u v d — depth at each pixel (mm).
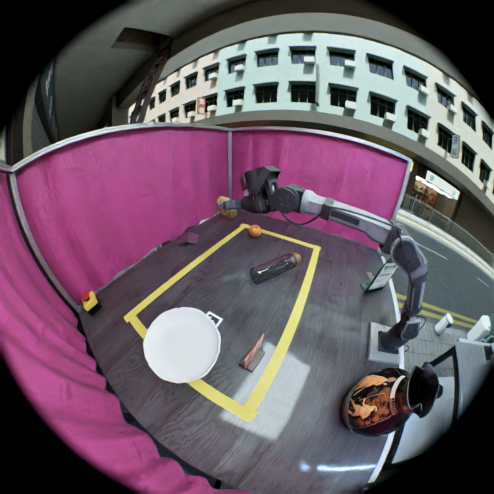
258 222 1023
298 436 151
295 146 785
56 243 249
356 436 102
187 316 421
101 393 123
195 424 175
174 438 125
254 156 951
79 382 89
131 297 467
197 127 660
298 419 193
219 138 870
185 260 676
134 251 614
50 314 141
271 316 464
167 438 119
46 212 189
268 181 328
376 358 279
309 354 349
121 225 518
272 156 891
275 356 351
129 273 570
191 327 403
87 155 280
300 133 728
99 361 227
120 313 399
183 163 721
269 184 331
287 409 221
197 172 840
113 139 346
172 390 241
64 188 237
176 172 707
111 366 234
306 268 661
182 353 330
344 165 694
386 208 668
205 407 220
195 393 248
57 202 226
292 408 222
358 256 741
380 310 440
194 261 674
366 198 721
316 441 128
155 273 591
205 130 734
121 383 205
